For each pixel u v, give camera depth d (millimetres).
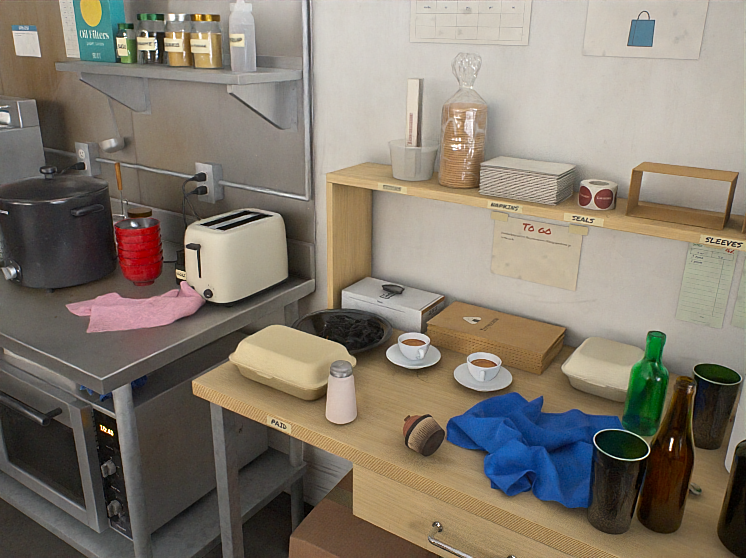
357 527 1491
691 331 1360
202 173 1935
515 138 1448
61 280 1749
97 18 1848
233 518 1461
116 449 1625
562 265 1470
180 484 1802
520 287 1544
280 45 1718
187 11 1861
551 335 1441
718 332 1331
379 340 1456
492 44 1417
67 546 2139
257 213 1801
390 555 1414
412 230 1664
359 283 1683
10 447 1947
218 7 1795
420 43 1508
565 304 1495
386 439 1162
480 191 1369
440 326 1476
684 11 1203
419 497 1095
